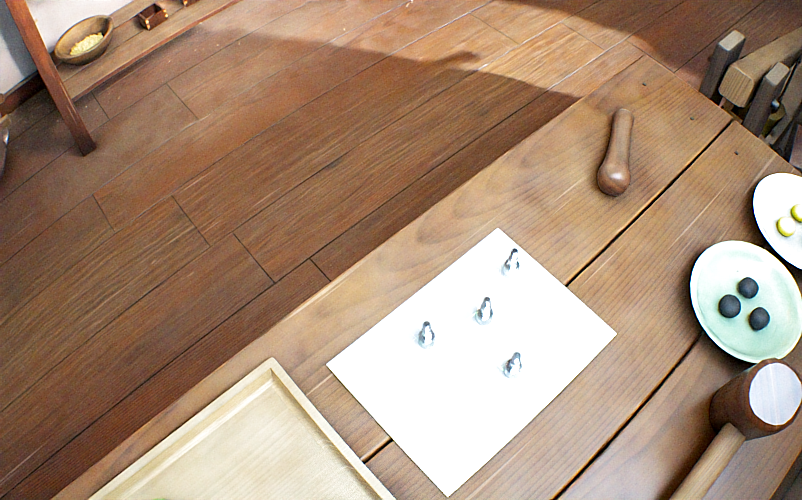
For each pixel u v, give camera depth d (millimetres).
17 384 1421
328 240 1654
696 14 2232
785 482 674
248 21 2193
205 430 562
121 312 1543
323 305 646
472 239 687
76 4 1951
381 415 580
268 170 1787
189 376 1449
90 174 1808
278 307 1550
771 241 647
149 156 1836
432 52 2056
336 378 603
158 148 1853
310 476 542
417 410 583
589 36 2115
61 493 529
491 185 726
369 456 565
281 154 1819
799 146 1846
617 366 604
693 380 592
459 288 652
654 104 803
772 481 527
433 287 653
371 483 527
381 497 520
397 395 591
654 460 550
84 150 1834
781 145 1518
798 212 675
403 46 2076
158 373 1452
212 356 1478
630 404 582
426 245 683
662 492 532
